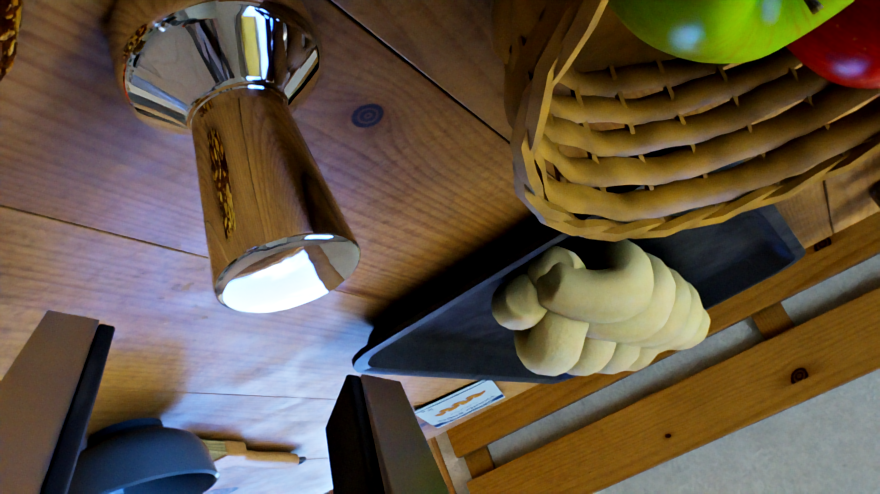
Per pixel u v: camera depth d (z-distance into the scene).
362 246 0.377
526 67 0.183
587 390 1.309
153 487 0.514
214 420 0.532
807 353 1.154
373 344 0.450
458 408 0.757
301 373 0.512
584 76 0.294
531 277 0.448
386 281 0.427
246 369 0.468
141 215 0.286
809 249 1.183
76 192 0.261
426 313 0.434
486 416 1.391
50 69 0.210
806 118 0.302
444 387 0.689
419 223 0.378
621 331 0.468
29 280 0.297
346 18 0.235
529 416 1.351
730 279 0.680
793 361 1.162
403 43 0.254
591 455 1.283
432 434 0.859
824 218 0.652
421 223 0.379
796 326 1.170
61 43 0.204
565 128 0.266
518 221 0.420
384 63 0.260
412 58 0.263
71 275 0.305
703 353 1.262
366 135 0.294
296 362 0.489
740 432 1.210
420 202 0.359
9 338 0.330
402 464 0.087
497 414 1.382
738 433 1.211
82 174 0.254
